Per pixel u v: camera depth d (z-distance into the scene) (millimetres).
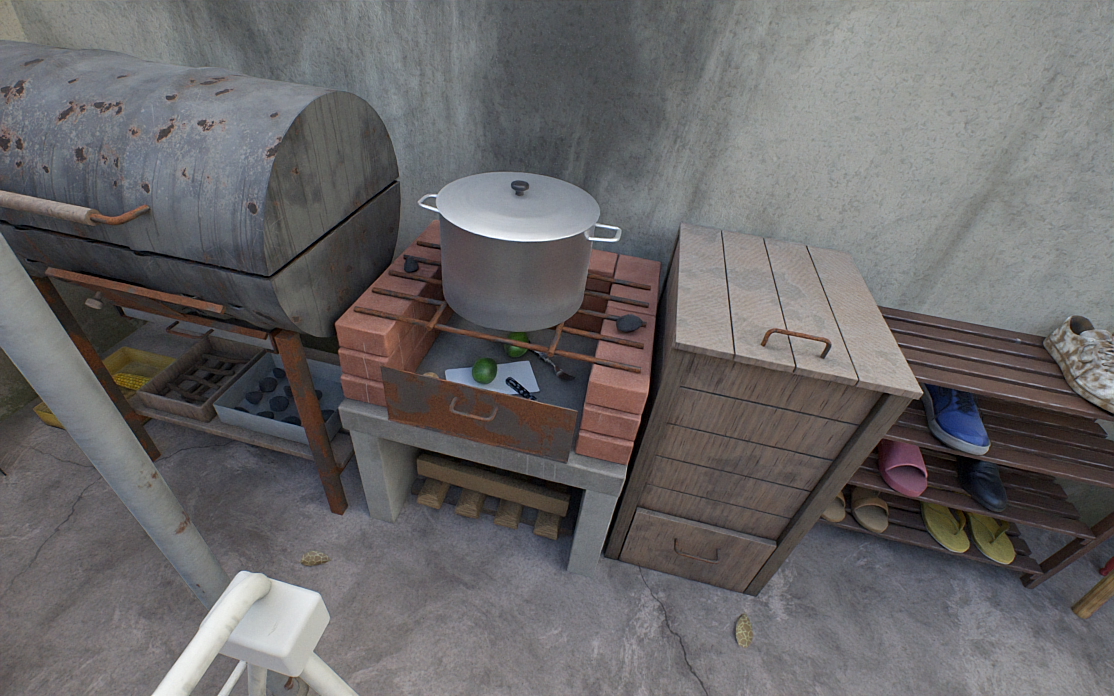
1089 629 1290
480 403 953
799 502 1057
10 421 1507
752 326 903
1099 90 922
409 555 1292
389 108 1251
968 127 1003
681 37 1022
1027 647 1244
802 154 1101
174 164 777
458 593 1229
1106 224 1049
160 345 1818
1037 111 963
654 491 1144
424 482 1432
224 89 829
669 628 1207
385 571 1255
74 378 458
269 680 930
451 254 916
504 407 944
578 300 1009
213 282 845
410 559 1284
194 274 843
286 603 303
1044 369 1112
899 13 923
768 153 1115
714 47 1019
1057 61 912
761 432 964
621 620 1212
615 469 997
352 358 1014
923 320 1229
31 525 1268
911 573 1372
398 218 1207
